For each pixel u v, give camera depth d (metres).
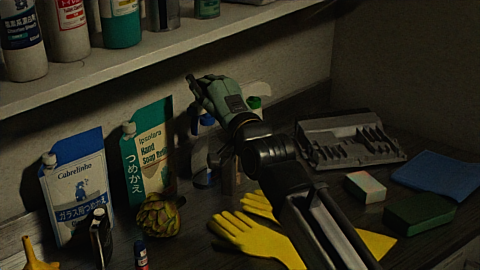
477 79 1.091
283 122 1.375
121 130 1.138
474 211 0.988
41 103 0.790
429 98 1.197
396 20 1.195
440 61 1.143
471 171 1.056
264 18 0.946
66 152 0.995
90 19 0.989
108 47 0.902
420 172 1.100
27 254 0.942
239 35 1.194
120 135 1.142
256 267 0.958
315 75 1.388
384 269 0.903
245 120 0.892
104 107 1.090
